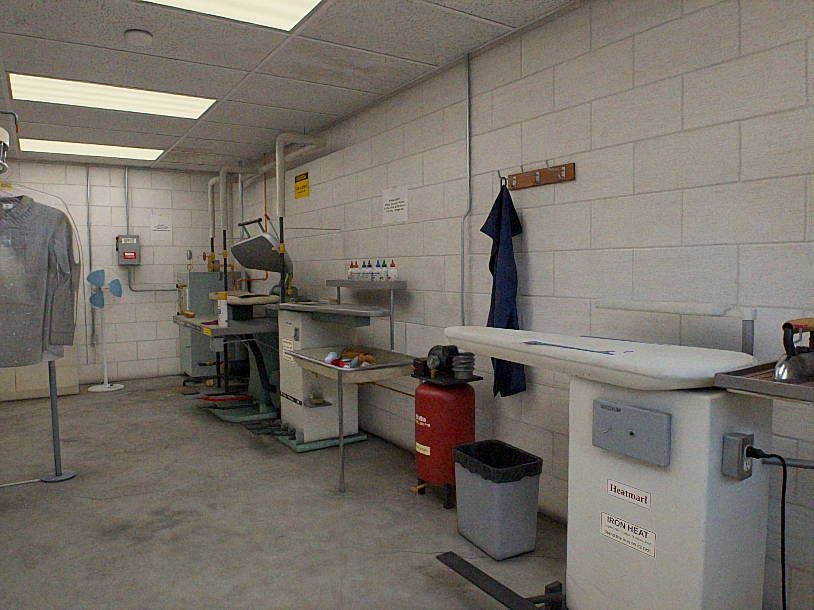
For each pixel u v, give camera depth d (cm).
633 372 152.5
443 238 321.9
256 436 396.3
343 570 217.6
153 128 442.3
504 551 223.3
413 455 353.6
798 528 173.3
